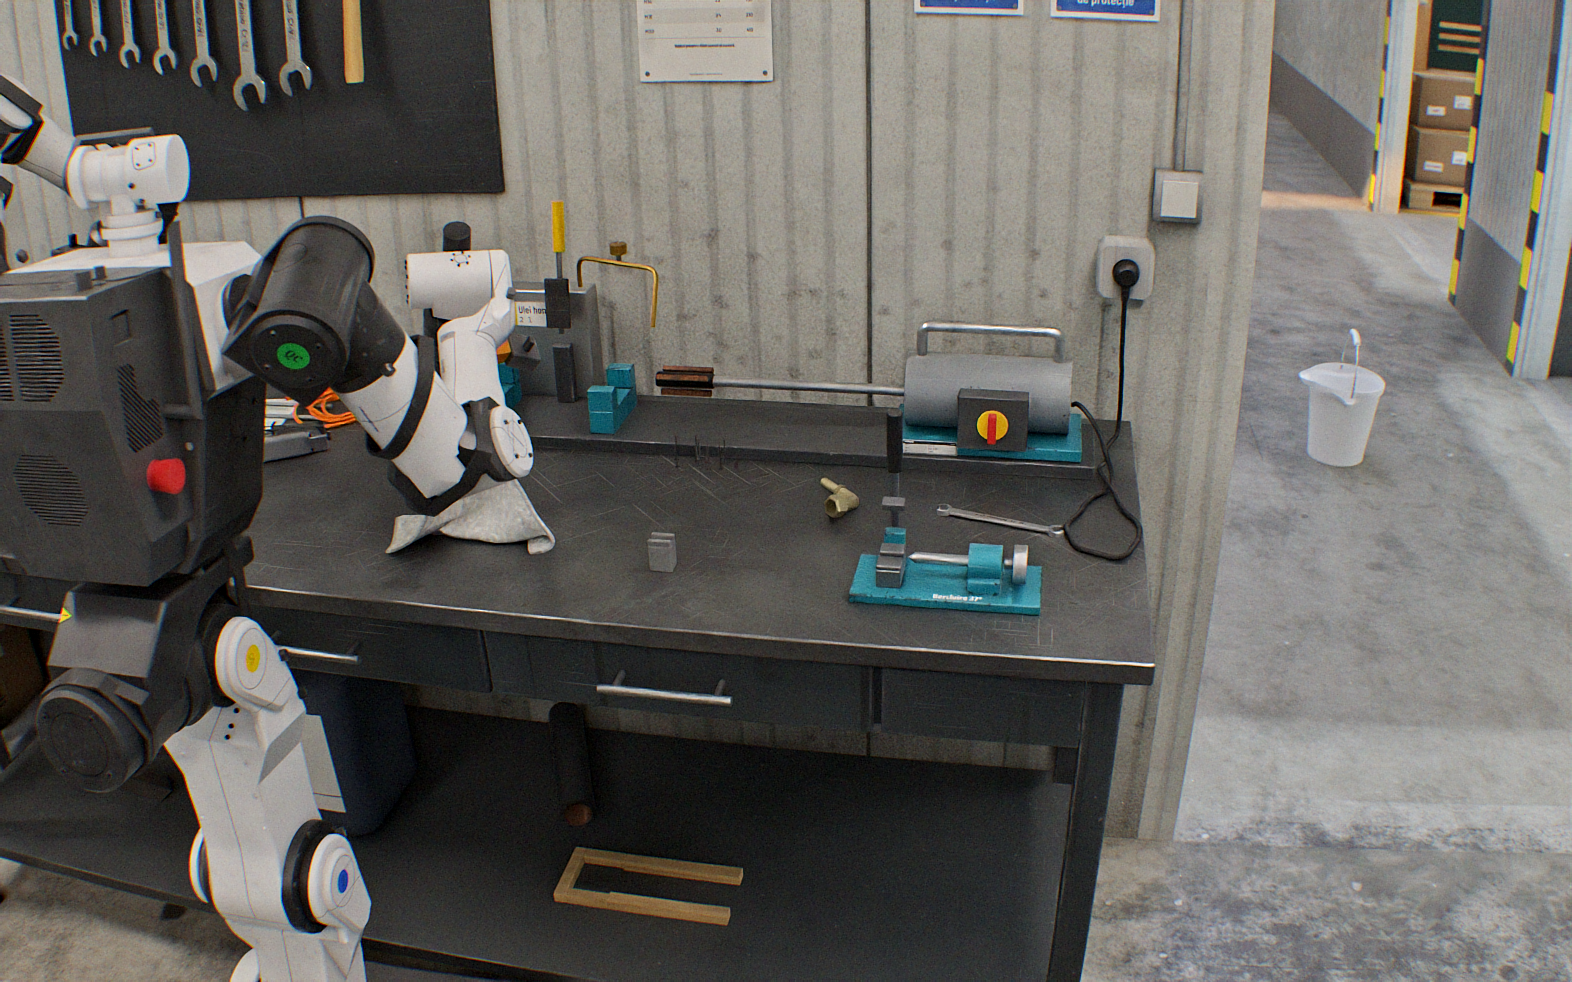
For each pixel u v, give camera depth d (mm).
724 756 2403
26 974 2074
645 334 2167
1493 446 4028
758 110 1967
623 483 1889
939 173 1960
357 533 1764
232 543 1300
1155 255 1953
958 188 1965
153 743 1160
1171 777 2369
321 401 2184
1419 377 4586
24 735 2567
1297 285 5587
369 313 1163
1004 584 1588
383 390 1198
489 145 2053
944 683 1542
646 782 2336
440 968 2167
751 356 2150
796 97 1947
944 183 1966
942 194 1974
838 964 1926
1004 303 2033
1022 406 1831
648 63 1957
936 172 1961
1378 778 2559
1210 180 1886
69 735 1121
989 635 1508
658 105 1990
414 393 1218
